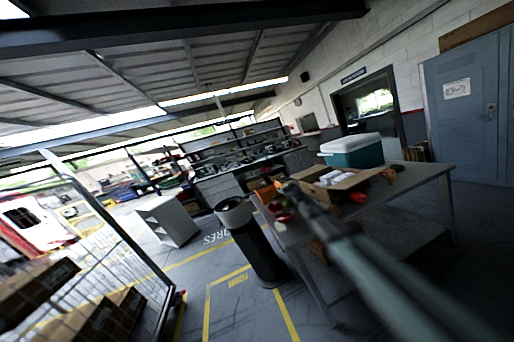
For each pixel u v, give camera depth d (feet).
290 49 8.899
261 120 22.317
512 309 2.177
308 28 7.413
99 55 5.553
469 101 4.176
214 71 8.979
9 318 1.670
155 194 19.783
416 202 4.822
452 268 2.856
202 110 13.662
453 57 4.041
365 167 3.338
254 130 10.927
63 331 2.299
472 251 3.037
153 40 4.411
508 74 3.497
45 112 8.138
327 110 10.446
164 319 3.013
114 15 3.929
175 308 3.647
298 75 11.185
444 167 2.611
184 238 6.277
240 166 8.926
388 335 2.271
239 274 4.073
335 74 8.586
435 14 4.684
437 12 4.635
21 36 3.589
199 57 7.258
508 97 3.646
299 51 9.206
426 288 0.689
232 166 9.893
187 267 4.897
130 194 20.426
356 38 6.822
